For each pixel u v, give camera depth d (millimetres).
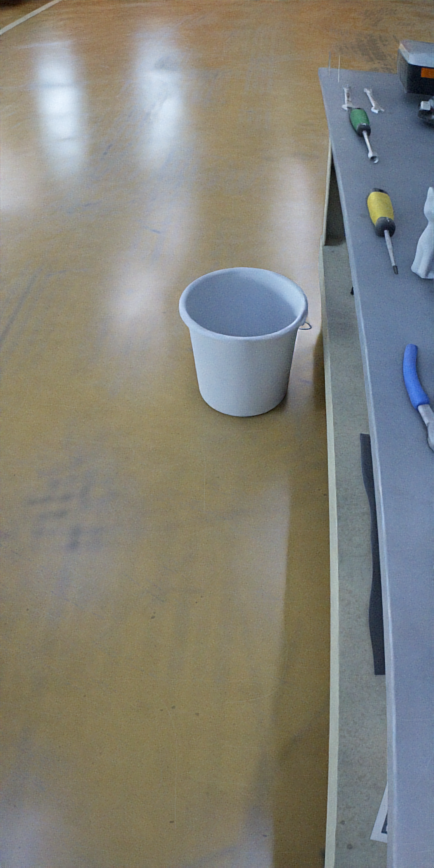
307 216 2380
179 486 1504
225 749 1082
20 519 1443
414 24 5444
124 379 1759
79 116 3294
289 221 2351
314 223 2341
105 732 1105
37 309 1998
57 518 1445
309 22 5201
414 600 480
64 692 1159
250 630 1251
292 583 1323
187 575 1341
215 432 1618
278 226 2324
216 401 1629
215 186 2571
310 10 5718
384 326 713
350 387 1374
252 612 1279
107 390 1730
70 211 2458
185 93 3513
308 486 1497
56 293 2055
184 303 1522
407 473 568
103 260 2184
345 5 6076
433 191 727
